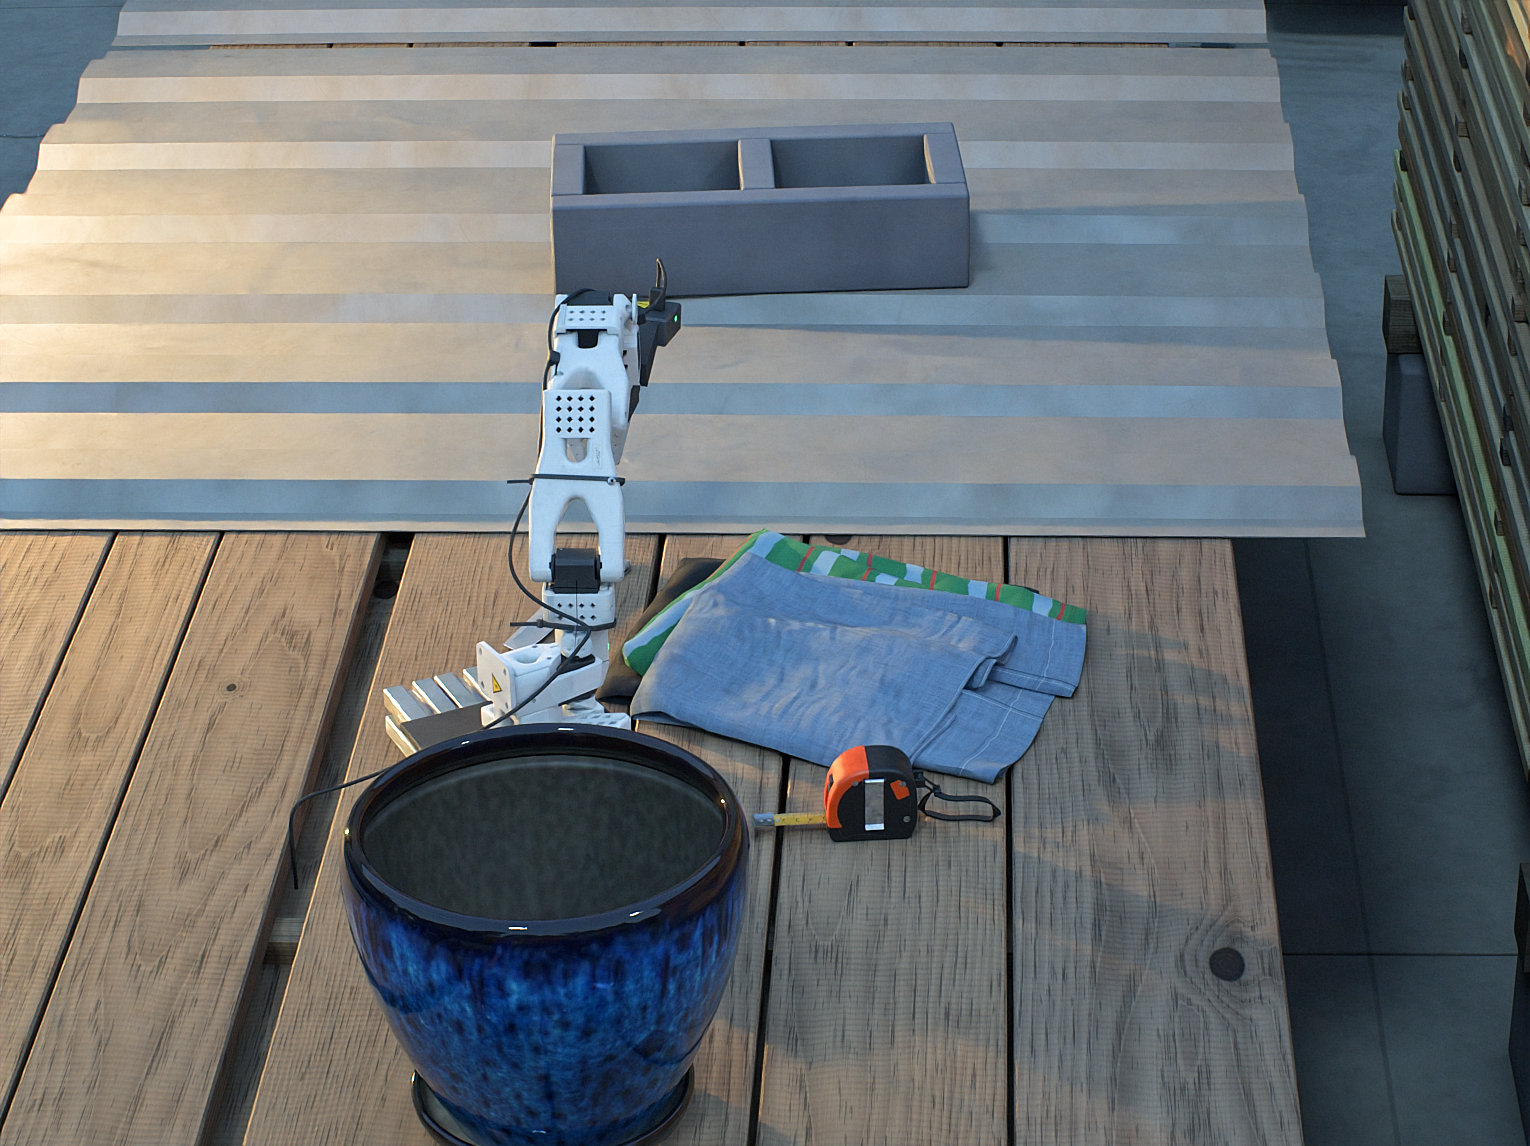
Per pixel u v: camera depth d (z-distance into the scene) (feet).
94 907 9.029
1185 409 11.282
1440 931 14.824
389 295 12.022
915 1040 8.491
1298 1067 14.042
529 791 8.358
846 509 10.753
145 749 9.685
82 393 11.476
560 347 9.637
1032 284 11.991
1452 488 18.116
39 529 10.778
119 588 10.469
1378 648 16.843
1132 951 8.792
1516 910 13.570
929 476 10.809
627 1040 7.767
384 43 14.307
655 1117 8.117
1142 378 11.362
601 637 9.468
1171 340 11.759
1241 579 17.440
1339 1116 13.763
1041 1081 8.345
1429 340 17.240
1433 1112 13.766
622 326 9.710
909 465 10.873
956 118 13.461
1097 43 14.157
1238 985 8.658
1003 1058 8.422
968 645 9.909
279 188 13.009
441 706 9.588
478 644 9.270
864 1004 8.621
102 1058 8.474
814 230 11.858
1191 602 10.281
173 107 13.731
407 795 8.206
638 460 10.935
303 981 8.742
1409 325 17.935
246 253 12.510
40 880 9.144
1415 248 17.773
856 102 13.618
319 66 13.880
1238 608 10.248
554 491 9.326
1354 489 10.704
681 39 14.237
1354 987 14.497
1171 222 12.460
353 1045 8.512
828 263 11.911
